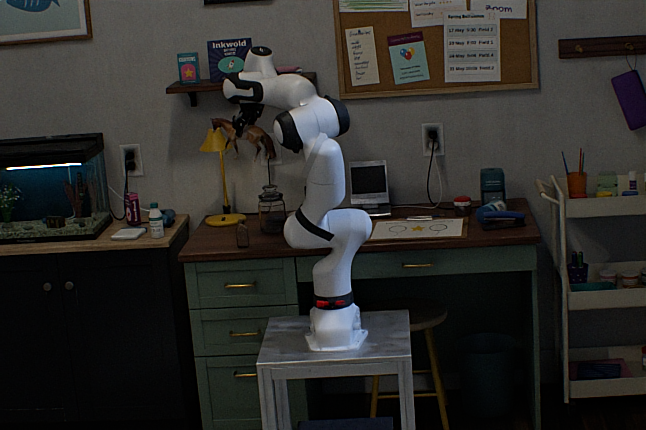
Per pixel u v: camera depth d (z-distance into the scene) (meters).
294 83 3.365
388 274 3.962
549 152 4.361
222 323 4.053
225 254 3.969
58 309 4.224
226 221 4.313
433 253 3.933
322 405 4.539
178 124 4.434
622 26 4.228
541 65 4.284
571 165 4.367
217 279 4.015
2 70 4.430
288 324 3.701
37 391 4.317
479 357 4.234
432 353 4.129
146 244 4.138
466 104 4.339
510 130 4.351
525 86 4.289
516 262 3.921
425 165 4.406
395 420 4.350
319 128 3.323
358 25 4.284
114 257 4.160
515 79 4.292
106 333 4.240
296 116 3.312
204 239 4.152
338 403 4.546
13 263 4.193
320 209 3.384
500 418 4.291
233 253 3.966
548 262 4.465
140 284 4.184
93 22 4.361
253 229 4.240
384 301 4.321
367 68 4.319
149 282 4.180
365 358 3.367
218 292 4.026
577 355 4.495
